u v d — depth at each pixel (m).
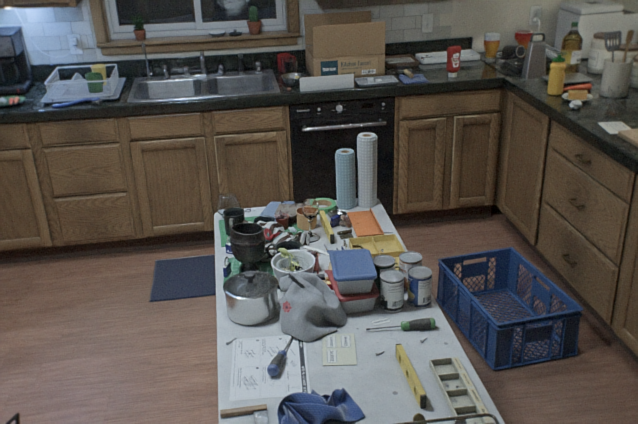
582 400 2.945
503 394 2.988
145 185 4.020
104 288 3.895
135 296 3.805
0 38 3.912
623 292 3.029
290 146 4.062
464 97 4.062
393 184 4.257
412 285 2.207
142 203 4.062
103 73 4.075
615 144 2.988
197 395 3.051
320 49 4.041
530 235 3.893
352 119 4.043
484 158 4.248
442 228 4.396
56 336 3.501
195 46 4.345
